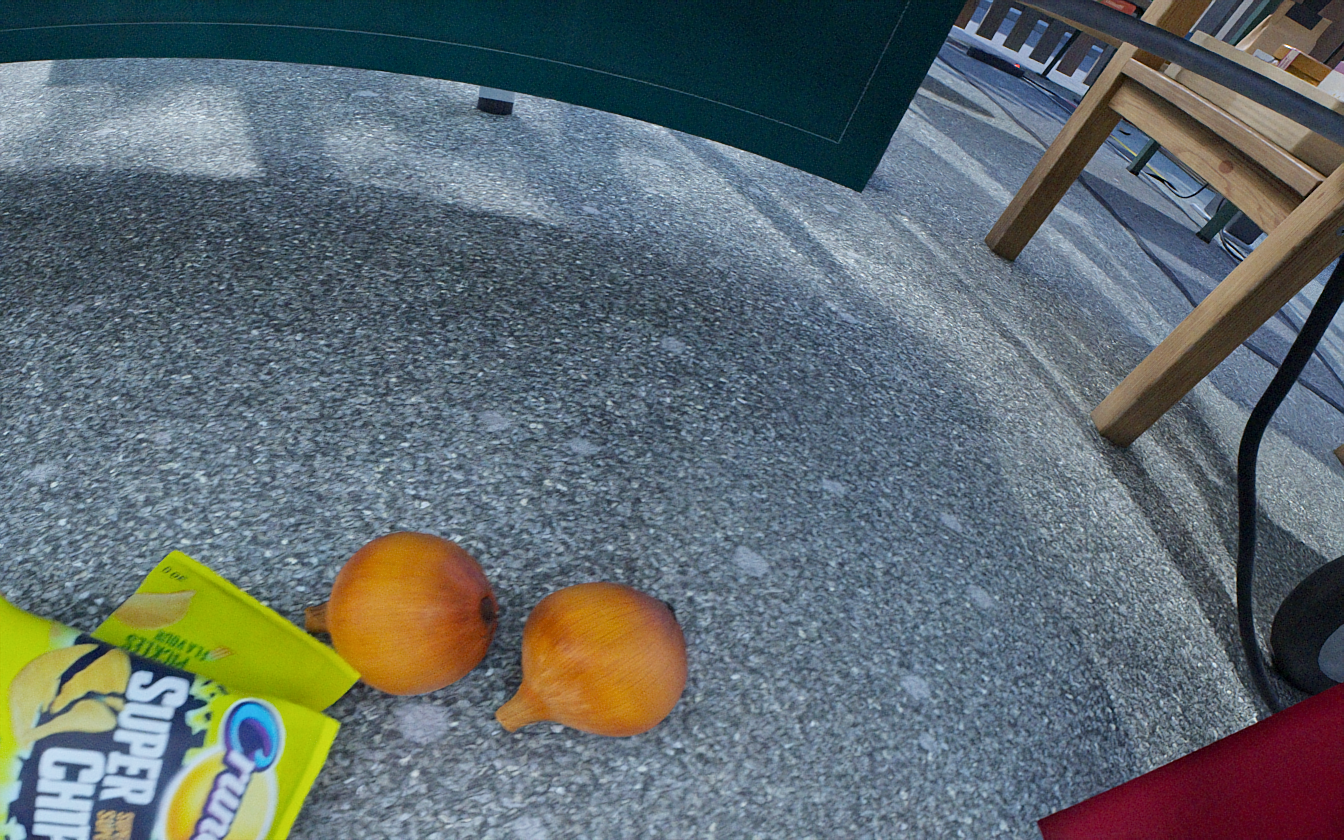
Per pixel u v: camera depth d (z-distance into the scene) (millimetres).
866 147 405
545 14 402
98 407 441
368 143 601
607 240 531
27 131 637
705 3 349
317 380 447
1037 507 430
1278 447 524
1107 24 118
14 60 533
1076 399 498
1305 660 348
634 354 465
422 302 482
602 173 592
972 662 375
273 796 287
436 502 408
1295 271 253
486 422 433
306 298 483
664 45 395
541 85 468
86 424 435
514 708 345
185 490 412
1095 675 375
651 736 356
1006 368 503
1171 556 424
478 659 326
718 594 387
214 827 286
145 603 332
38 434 433
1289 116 106
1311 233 226
